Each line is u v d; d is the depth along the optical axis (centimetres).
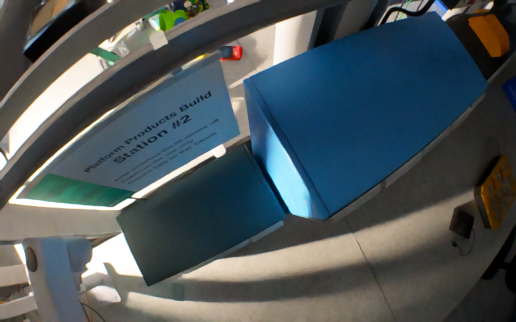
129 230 40.7
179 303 58.9
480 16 29.2
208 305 59.0
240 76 73.0
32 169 14.1
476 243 61.1
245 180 42.8
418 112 22.1
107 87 13.9
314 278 60.9
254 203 42.0
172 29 13.1
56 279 15.7
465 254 60.5
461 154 68.3
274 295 59.9
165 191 42.3
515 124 71.9
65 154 17.0
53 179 18.6
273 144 24.4
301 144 21.3
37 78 14.0
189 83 20.1
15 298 53.1
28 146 11.5
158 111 21.2
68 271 18.1
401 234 63.0
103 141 19.6
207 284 60.4
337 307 58.8
